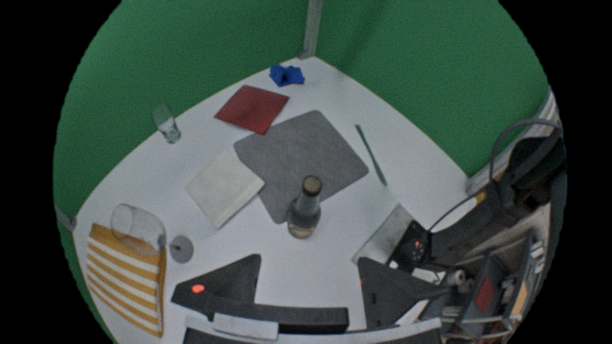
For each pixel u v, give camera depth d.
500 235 0.776
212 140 0.556
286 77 0.703
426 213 0.518
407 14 0.423
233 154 0.541
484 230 0.207
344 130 0.622
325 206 0.500
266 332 0.053
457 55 0.398
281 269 0.419
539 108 0.234
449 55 0.418
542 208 0.455
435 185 0.567
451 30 0.357
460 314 0.687
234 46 0.556
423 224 0.501
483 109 0.429
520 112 0.316
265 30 0.586
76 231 0.319
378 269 0.117
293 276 0.414
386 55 0.584
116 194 0.431
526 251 0.493
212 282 0.078
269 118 0.592
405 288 0.078
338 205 0.505
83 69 0.158
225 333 0.052
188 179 0.491
